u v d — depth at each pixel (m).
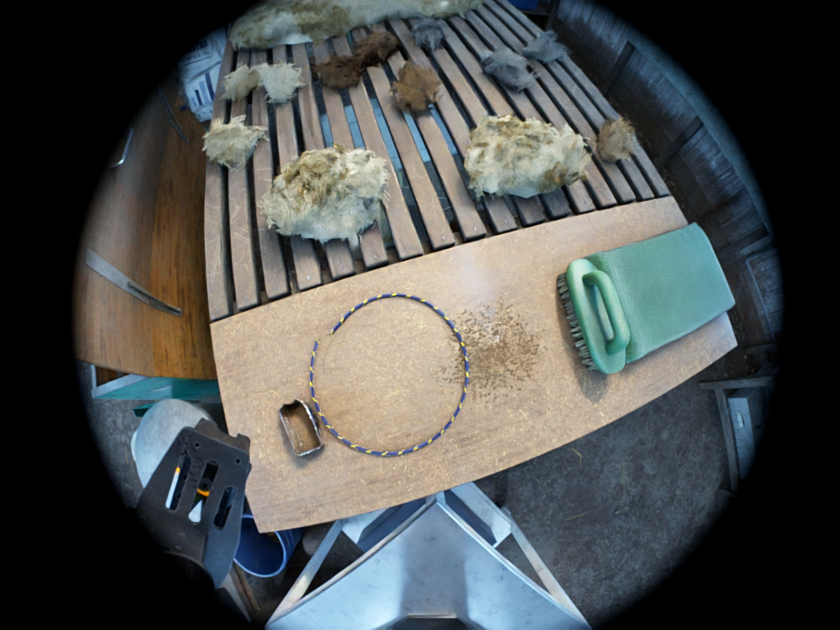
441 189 1.197
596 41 1.551
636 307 0.426
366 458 0.391
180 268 0.838
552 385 0.418
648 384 0.419
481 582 0.401
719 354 0.431
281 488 0.377
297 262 0.455
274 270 0.451
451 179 0.495
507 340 0.432
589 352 0.397
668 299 0.432
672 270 0.444
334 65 0.513
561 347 0.431
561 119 0.541
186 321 0.815
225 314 0.435
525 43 0.622
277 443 0.392
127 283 0.547
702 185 1.328
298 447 0.385
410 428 0.402
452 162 0.503
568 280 0.416
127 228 0.564
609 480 1.123
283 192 0.397
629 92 1.545
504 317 0.440
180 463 0.151
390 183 0.491
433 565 0.408
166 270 0.762
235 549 0.133
